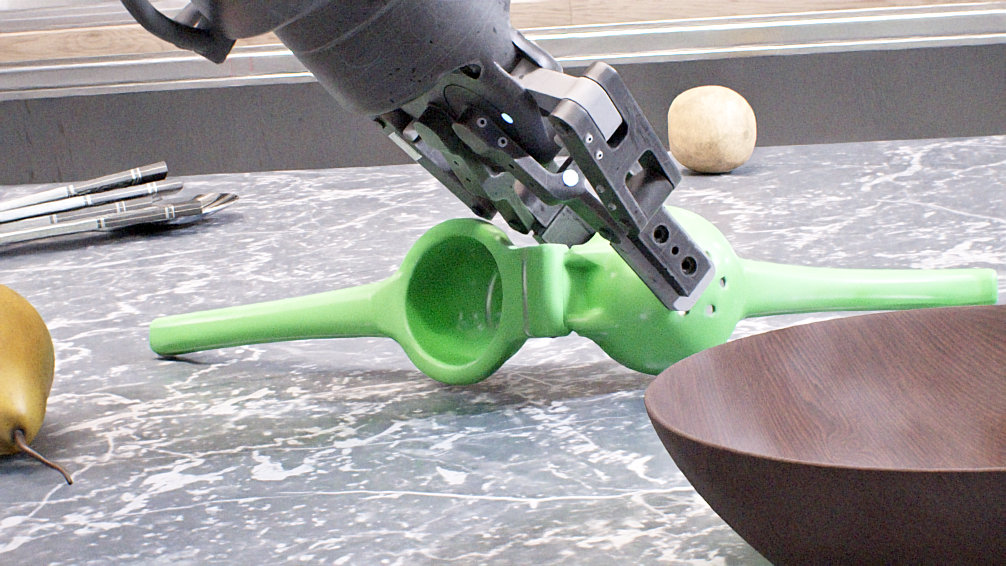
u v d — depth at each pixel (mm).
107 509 767
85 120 1686
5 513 771
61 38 1674
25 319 843
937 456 705
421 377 914
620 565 671
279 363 957
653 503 728
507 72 792
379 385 907
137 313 1080
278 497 766
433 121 831
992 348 718
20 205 1264
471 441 816
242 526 737
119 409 901
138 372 961
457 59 784
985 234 1108
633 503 729
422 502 748
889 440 707
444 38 780
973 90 1570
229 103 1665
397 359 948
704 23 1588
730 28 1471
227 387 923
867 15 1461
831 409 709
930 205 1194
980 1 1554
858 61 1580
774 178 1314
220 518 748
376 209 1314
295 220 1299
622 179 791
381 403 879
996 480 553
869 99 1583
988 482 554
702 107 1326
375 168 1468
